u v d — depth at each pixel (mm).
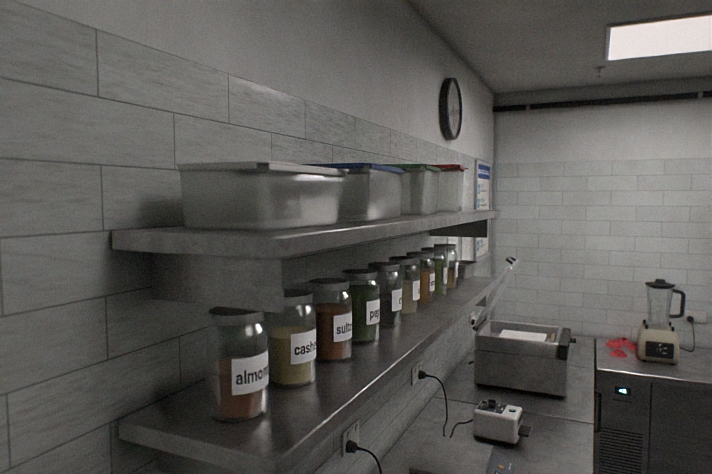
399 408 2021
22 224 666
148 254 856
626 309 3405
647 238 3326
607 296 3448
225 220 1032
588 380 2668
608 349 3216
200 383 966
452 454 1747
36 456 692
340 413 850
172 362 913
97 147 762
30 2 666
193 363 961
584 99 3428
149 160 852
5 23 639
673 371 2808
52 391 710
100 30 761
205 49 964
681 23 2148
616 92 3346
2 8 635
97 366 774
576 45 2510
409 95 2015
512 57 2724
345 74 1500
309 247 741
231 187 1046
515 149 3635
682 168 3220
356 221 1099
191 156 940
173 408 851
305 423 795
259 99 1123
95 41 754
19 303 665
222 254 695
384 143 1793
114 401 803
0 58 635
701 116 3160
